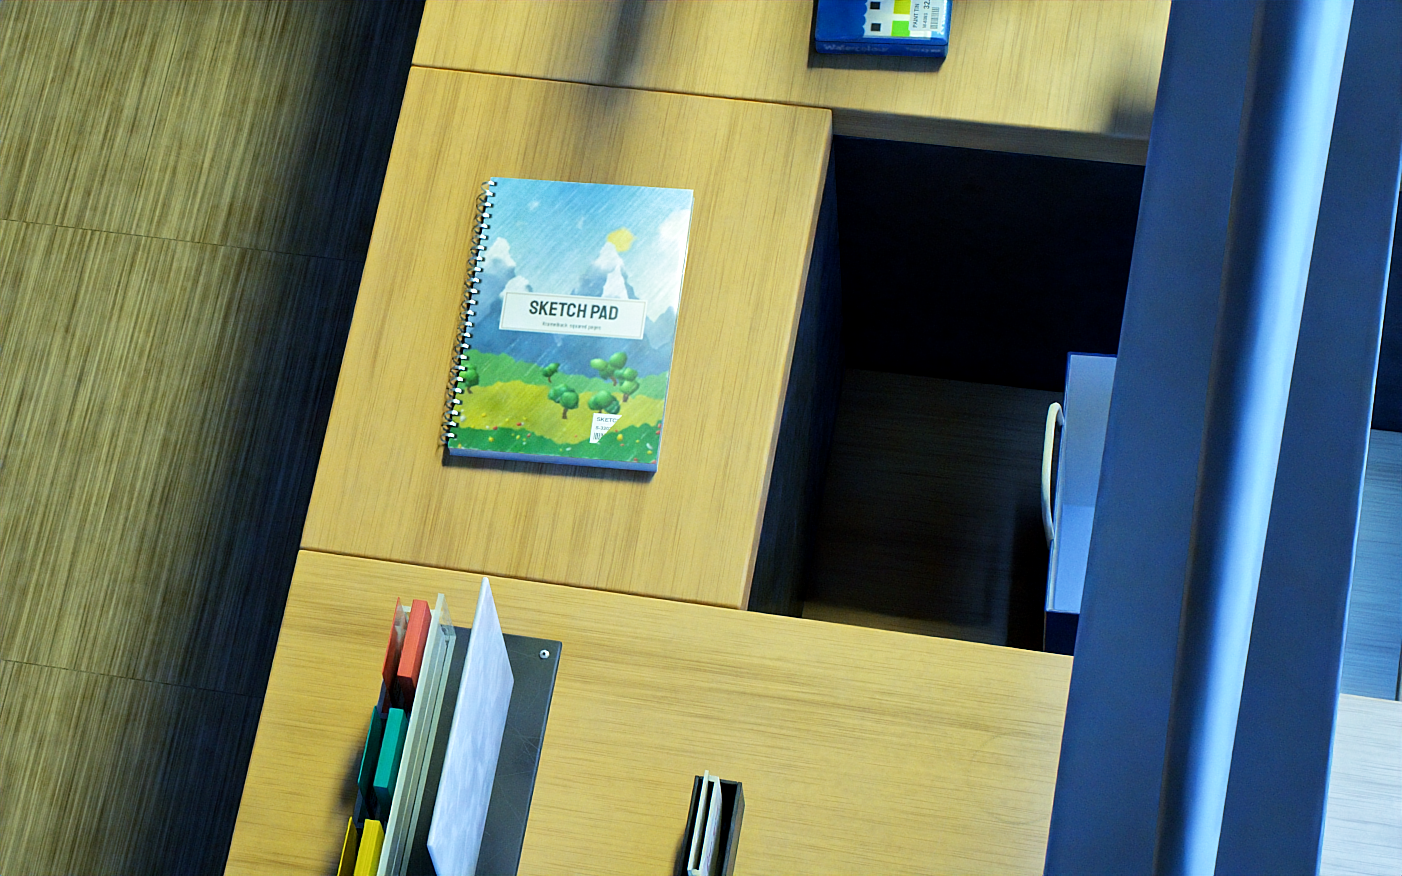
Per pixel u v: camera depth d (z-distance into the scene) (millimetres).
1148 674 537
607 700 2612
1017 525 3041
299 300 3838
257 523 3740
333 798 2614
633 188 2764
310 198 3886
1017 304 2975
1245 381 307
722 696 2601
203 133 3939
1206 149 570
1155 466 550
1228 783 529
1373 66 571
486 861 2571
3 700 3703
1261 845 524
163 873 3601
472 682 2470
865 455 3087
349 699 2643
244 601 3707
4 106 3991
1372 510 3001
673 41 2824
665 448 2686
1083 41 2770
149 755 3654
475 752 2512
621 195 2763
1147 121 2734
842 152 2831
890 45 2776
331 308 3828
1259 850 524
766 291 2725
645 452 2673
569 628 2639
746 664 2608
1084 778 532
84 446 3807
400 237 2791
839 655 2600
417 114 2832
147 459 3789
